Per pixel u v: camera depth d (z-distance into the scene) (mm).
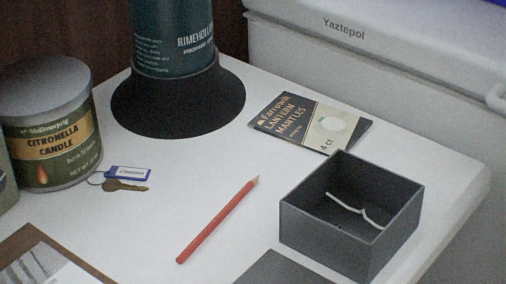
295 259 696
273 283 670
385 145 836
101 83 1002
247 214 749
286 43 957
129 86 888
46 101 737
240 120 882
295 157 822
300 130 854
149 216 749
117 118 883
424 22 844
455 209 752
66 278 674
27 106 731
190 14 808
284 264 689
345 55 902
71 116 748
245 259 698
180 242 718
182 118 858
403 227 686
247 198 768
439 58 809
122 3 976
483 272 916
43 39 889
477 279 929
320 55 927
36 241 715
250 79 955
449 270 957
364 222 730
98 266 692
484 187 791
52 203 767
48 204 765
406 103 872
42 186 773
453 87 827
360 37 870
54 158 758
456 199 758
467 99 814
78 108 753
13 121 721
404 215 675
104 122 885
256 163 815
